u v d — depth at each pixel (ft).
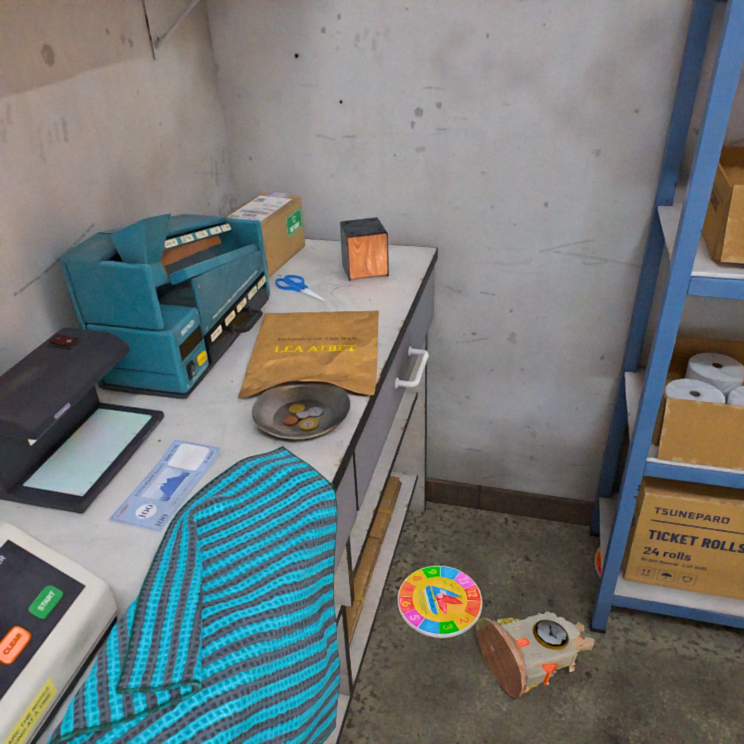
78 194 3.430
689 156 4.194
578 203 4.517
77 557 2.519
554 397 5.385
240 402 3.311
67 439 3.028
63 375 2.723
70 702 2.043
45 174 3.194
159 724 1.941
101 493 2.804
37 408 2.563
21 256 3.105
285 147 4.811
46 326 3.312
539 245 4.740
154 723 1.944
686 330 4.811
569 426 5.499
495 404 5.562
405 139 4.571
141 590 2.288
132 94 3.768
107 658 2.091
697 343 4.631
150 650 2.113
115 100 3.632
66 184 3.338
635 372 4.929
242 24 4.428
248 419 3.194
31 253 3.163
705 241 3.747
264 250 4.016
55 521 2.678
